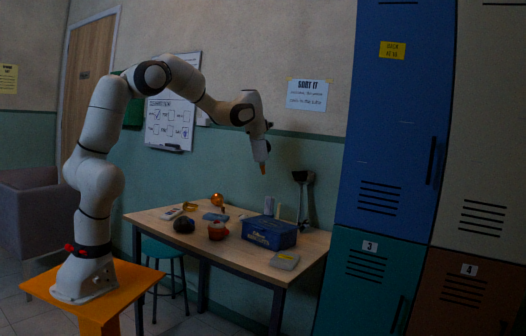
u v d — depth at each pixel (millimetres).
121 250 2368
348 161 910
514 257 664
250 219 1222
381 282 870
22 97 2603
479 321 712
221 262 1017
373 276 883
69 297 738
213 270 1823
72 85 2731
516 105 646
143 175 2130
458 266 747
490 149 692
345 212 924
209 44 1739
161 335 1557
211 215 1419
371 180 876
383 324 868
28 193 1533
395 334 847
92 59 2496
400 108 817
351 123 898
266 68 1545
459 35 708
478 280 716
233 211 1590
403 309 834
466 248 735
